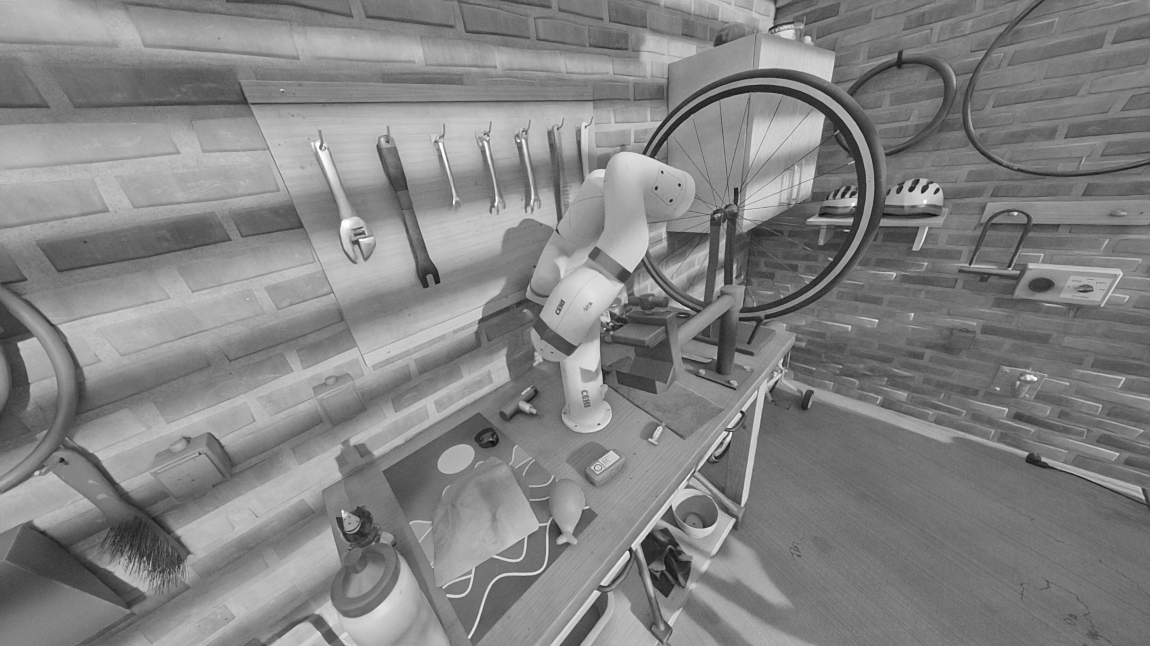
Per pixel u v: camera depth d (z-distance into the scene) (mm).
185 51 483
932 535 1282
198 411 581
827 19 1486
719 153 1156
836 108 701
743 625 1124
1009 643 1002
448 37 701
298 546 742
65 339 473
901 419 1784
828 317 1910
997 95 1244
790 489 1524
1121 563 1130
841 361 1943
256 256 582
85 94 435
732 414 797
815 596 1166
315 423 707
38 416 473
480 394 978
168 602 617
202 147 513
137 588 585
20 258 435
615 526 580
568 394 779
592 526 585
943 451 1586
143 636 606
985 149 1283
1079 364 1335
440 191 743
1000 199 1327
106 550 503
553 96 872
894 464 1562
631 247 553
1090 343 1297
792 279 1970
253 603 708
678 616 1169
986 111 1275
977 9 1209
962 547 1234
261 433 648
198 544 625
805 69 1227
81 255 463
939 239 1487
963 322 1525
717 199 1218
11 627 464
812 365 2071
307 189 591
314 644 820
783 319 2091
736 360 961
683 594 1091
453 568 547
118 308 495
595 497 635
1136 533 1198
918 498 1411
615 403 867
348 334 708
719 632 1116
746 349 976
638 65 1081
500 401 943
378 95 624
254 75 533
